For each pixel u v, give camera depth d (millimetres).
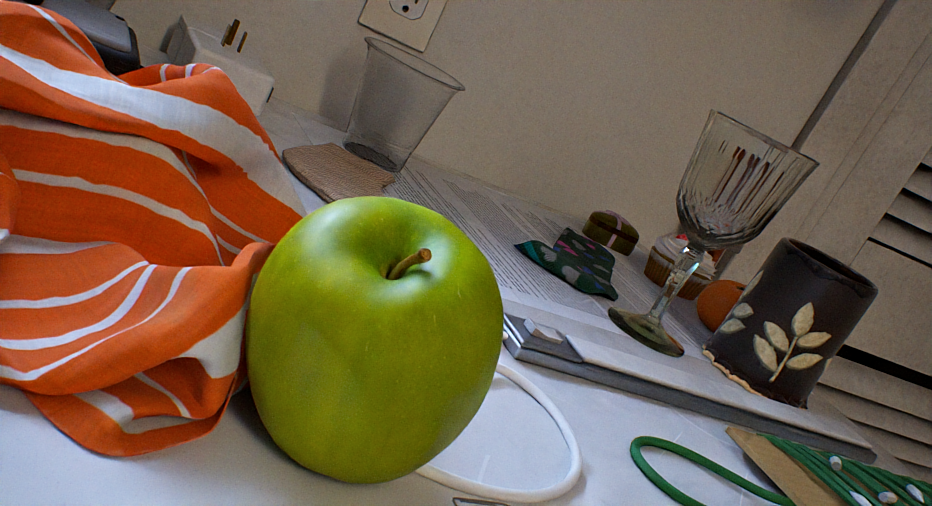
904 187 1173
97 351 297
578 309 676
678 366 667
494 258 693
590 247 877
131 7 766
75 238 384
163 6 773
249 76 685
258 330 304
